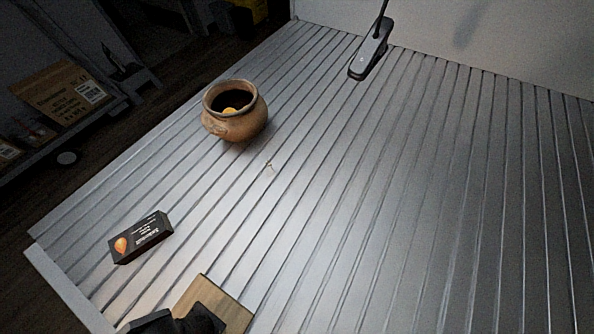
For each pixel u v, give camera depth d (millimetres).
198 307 401
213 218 516
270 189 558
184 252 474
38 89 1304
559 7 616
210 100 553
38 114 1576
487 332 391
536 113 714
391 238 488
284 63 885
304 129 672
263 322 404
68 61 1471
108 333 397
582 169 584
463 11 737
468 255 466
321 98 752
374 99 747
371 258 465
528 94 758
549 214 514
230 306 406
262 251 474
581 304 412
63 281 445
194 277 446
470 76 819
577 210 519
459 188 555
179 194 552
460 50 829
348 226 515
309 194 550
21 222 1329
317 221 511
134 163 606
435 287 433
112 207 537
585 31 624
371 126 677
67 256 469
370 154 617
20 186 1471
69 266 459
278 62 875
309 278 444
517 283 435
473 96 753
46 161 1588
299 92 770
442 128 682
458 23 769
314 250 486
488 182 564
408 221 509
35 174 1525
